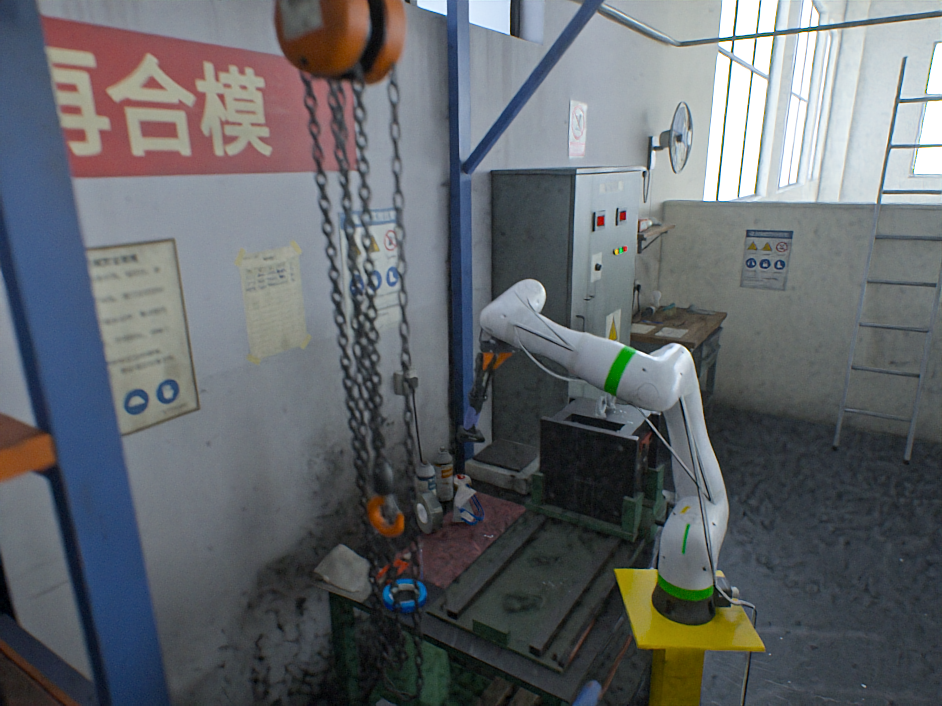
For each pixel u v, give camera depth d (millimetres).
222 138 1572
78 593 857
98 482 827
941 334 4048
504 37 2592
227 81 1561
